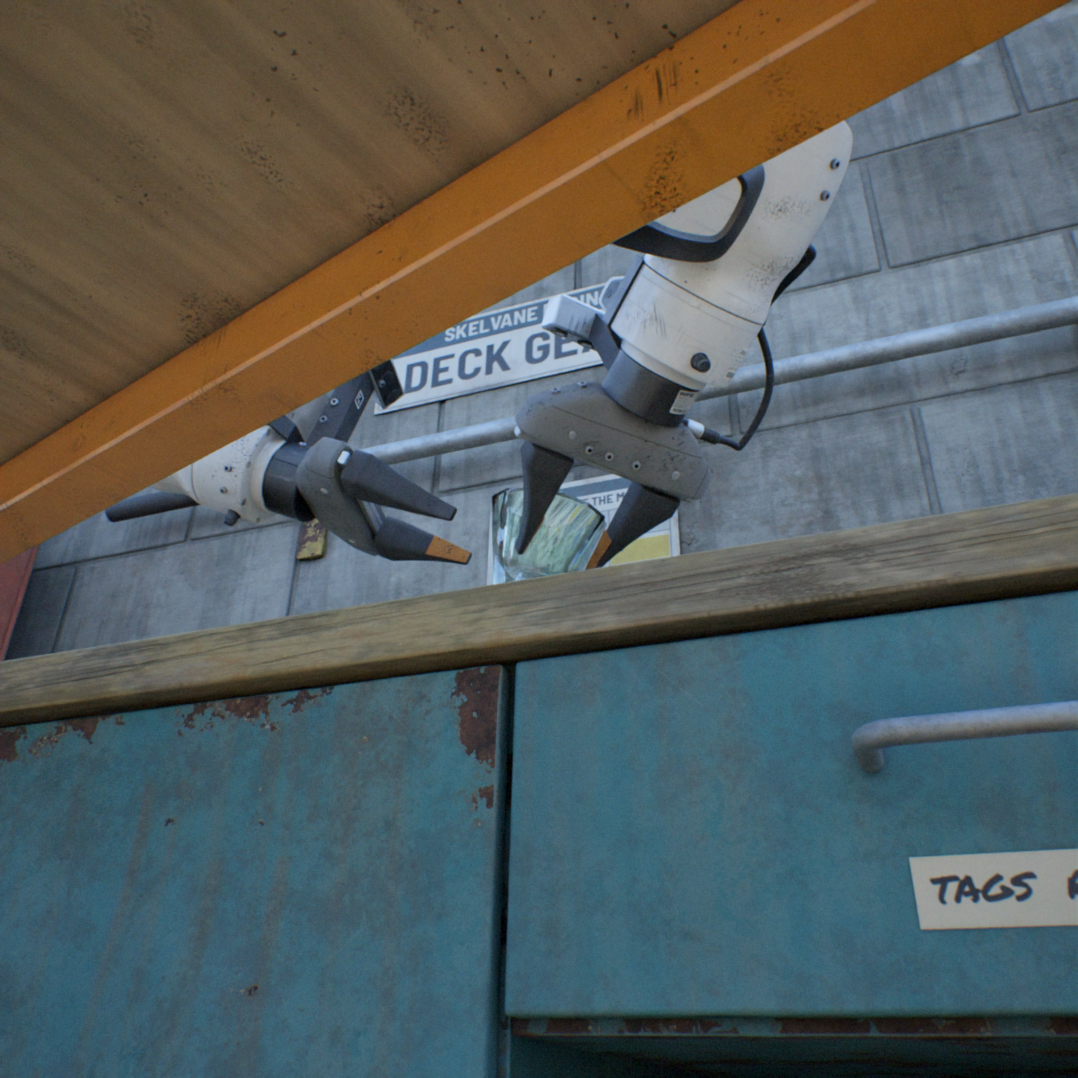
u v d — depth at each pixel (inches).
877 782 18.41
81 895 23.69
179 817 23.74
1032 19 10.18
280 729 23.91
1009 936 16.51
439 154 13.42
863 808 18.29
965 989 16.37
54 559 68.70
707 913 18.39
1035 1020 16.42
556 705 21.55
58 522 19.53
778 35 10.69
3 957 23.65
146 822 24.03
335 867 21.61
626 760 20.38
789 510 49.91
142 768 24.87
